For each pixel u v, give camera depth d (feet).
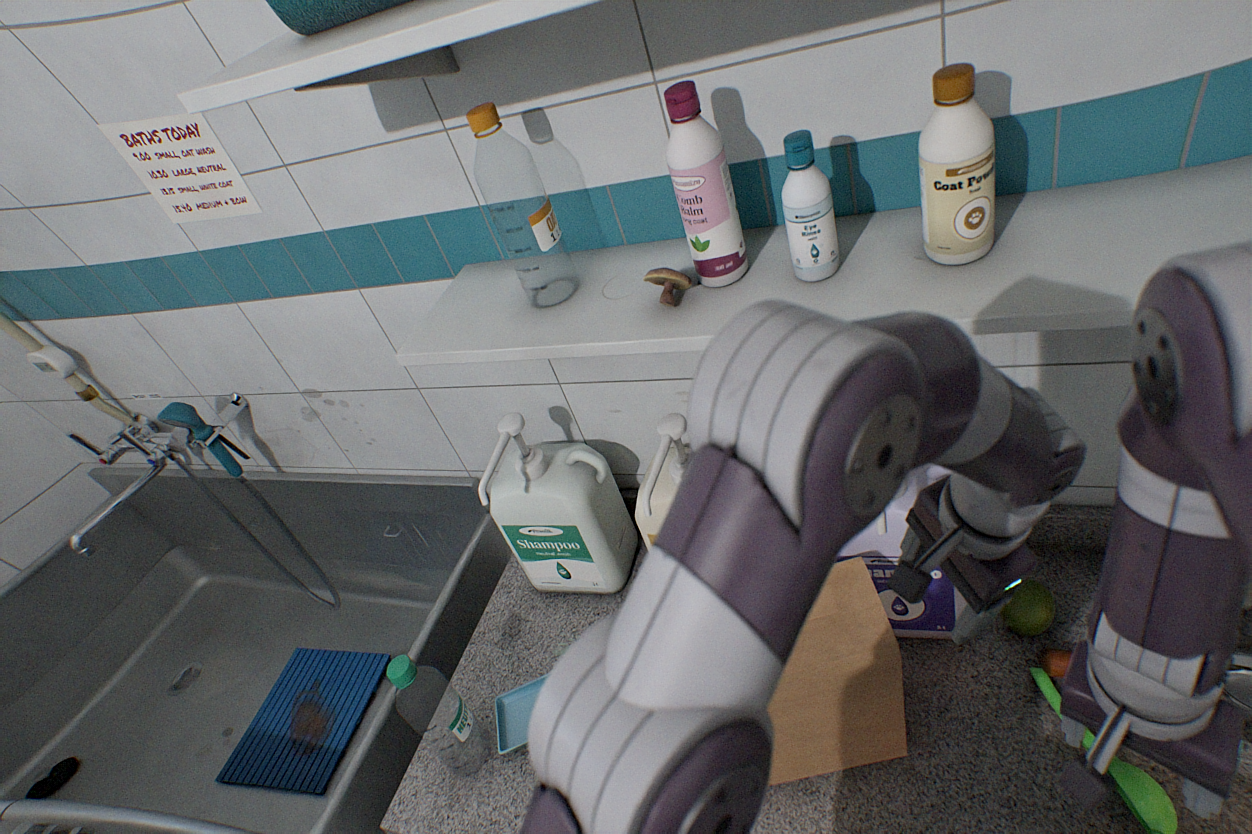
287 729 5.480
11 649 5.992
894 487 1.065
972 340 2.941
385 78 2.516
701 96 2.650
